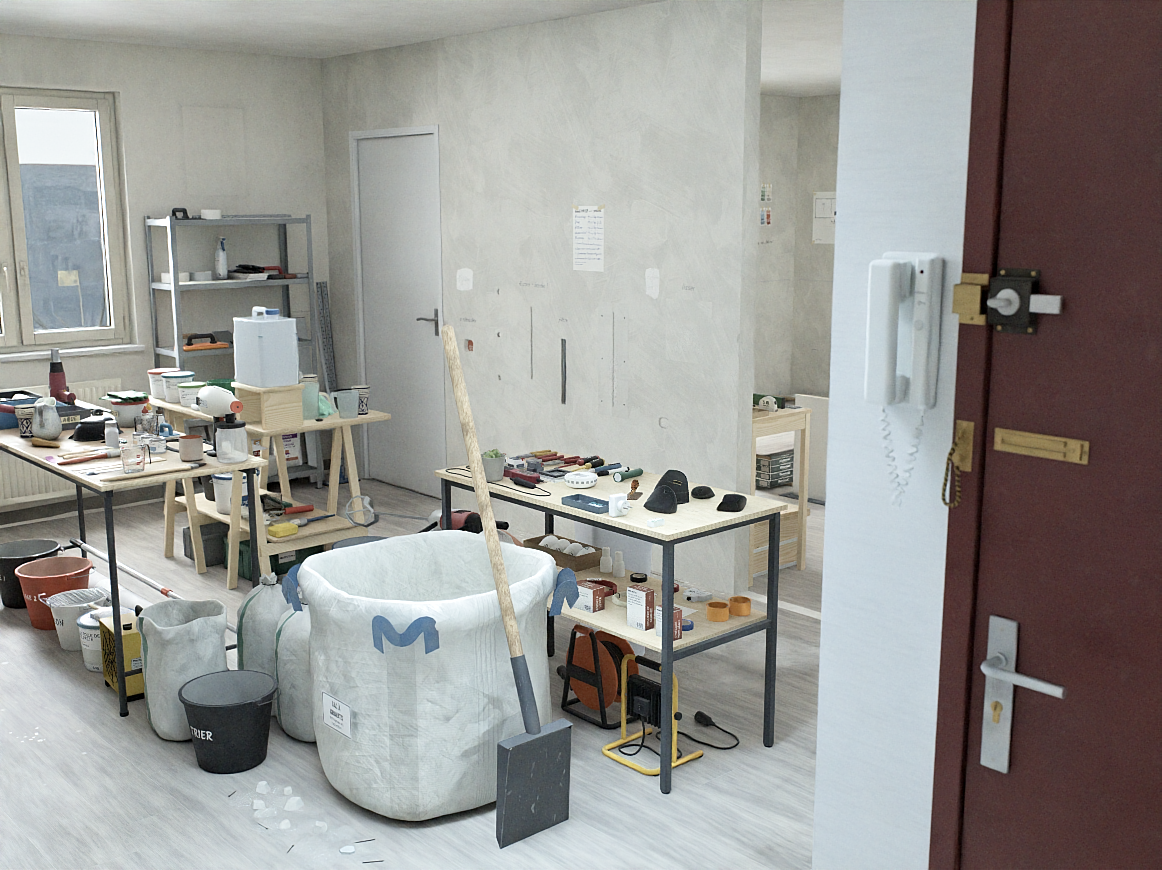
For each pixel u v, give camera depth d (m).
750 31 4.921
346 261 7.395
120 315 6.811
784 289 10.473
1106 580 1.612
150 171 6.745
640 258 5.508
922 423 1.768
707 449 5.353
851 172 1.818
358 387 5.331
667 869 3.169
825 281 10.291
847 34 1.793
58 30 6.061
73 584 4.931
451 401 6.731
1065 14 1.556
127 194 6.680
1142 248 1.522
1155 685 1.581
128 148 6.649
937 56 1.690
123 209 6.743
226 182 7.043
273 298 7.340
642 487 3.950
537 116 5.903
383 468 7.437
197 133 6.890
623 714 3.873
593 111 5.612
